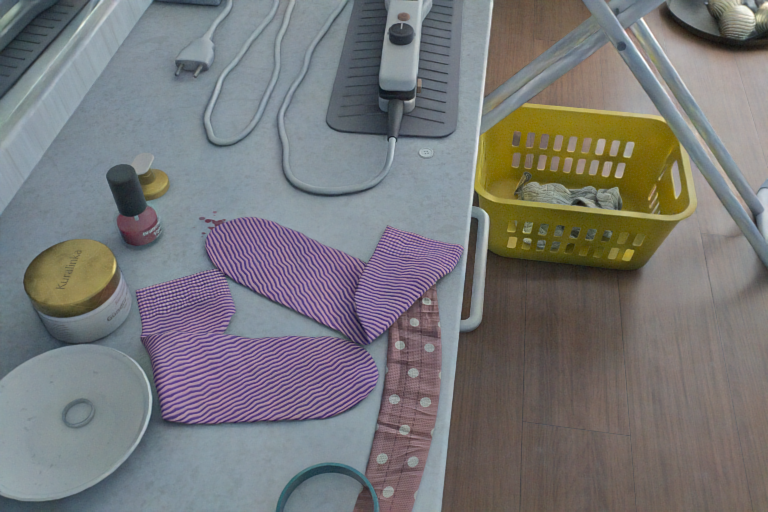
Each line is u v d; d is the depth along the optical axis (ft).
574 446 4.289
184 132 2.236
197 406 1.588
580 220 4.794
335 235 1.947
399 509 1.443
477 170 4.922
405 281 1.784
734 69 6.852
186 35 2.598
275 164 2.137
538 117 5.429
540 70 4.646
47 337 1.726
